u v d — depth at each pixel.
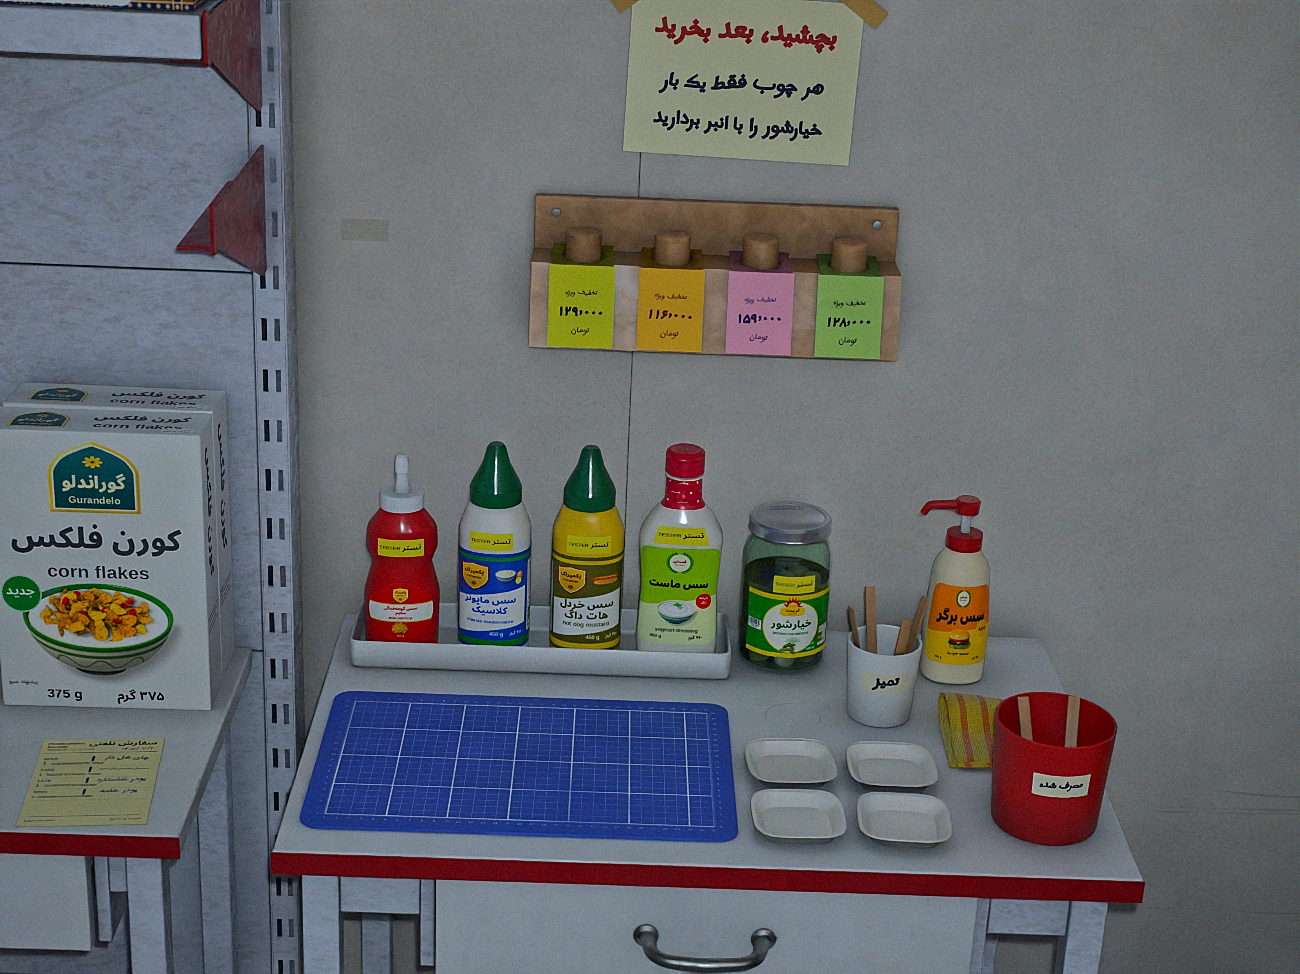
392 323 2.003
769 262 1.926
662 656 1.975
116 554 1.870
